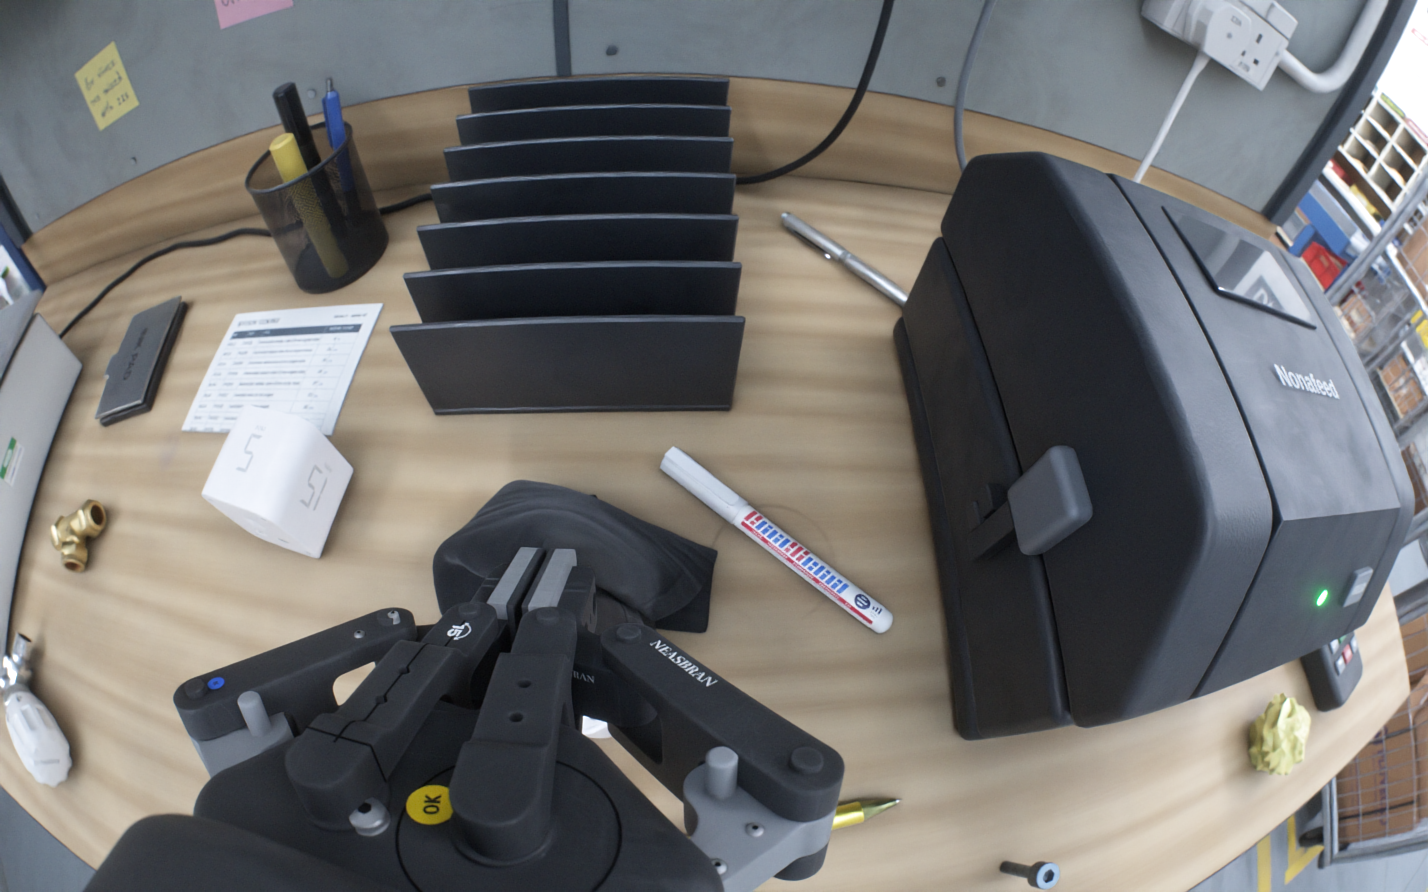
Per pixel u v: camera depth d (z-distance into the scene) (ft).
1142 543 0.452
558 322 0.801
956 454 0.867
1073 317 0.569
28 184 0.632
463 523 0.879
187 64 0.728
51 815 0.326
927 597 0.909
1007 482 0.714
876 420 1.076
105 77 0.584
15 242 0.727
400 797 0.202
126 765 0.500
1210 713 0.823
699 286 0.899
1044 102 1.219
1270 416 0.441
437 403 0.938
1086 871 0.672
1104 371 0.518
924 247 1.370
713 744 0.277
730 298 0.929
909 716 0.806
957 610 0.836
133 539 0.726
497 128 0.961
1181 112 1.167
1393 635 0.934
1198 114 1.158
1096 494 0.528
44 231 0.828
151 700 0.589
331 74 0.950
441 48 0.987
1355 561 0.438
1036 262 0.638
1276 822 0.683
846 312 1.211
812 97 1.242
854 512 0.974
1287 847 2.832
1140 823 0.713
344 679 0.716
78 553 0.622
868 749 0.775
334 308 1.067
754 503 0.962
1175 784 0.749
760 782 0.253
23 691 0.398
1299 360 0.507
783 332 1.160
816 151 1.251
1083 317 0.551
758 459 1.005
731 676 0.814
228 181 1.095
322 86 0.969
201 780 0.554
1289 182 1.287
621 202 0.956
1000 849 0.698
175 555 0.739
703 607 0.857
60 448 0.761
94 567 0.665
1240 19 0.713
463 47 1.000
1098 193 0.574
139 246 1.131
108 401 0.809
